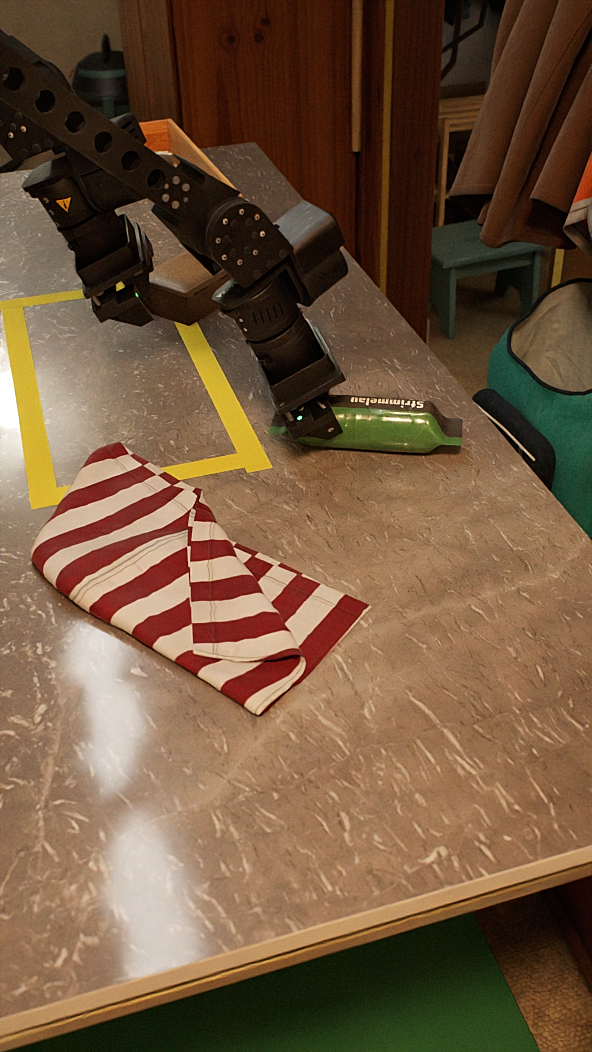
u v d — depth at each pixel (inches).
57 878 26.43
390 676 31.64
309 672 31.79
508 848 26.77
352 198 110.62
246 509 38.48
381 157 104.07
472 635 32.94
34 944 25.02
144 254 41.35
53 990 24.10
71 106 29.65
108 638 33.28
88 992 24.04
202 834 27.35
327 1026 47.88
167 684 31.63
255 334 37.40
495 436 41.88
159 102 109.55
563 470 56.66
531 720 30.12
